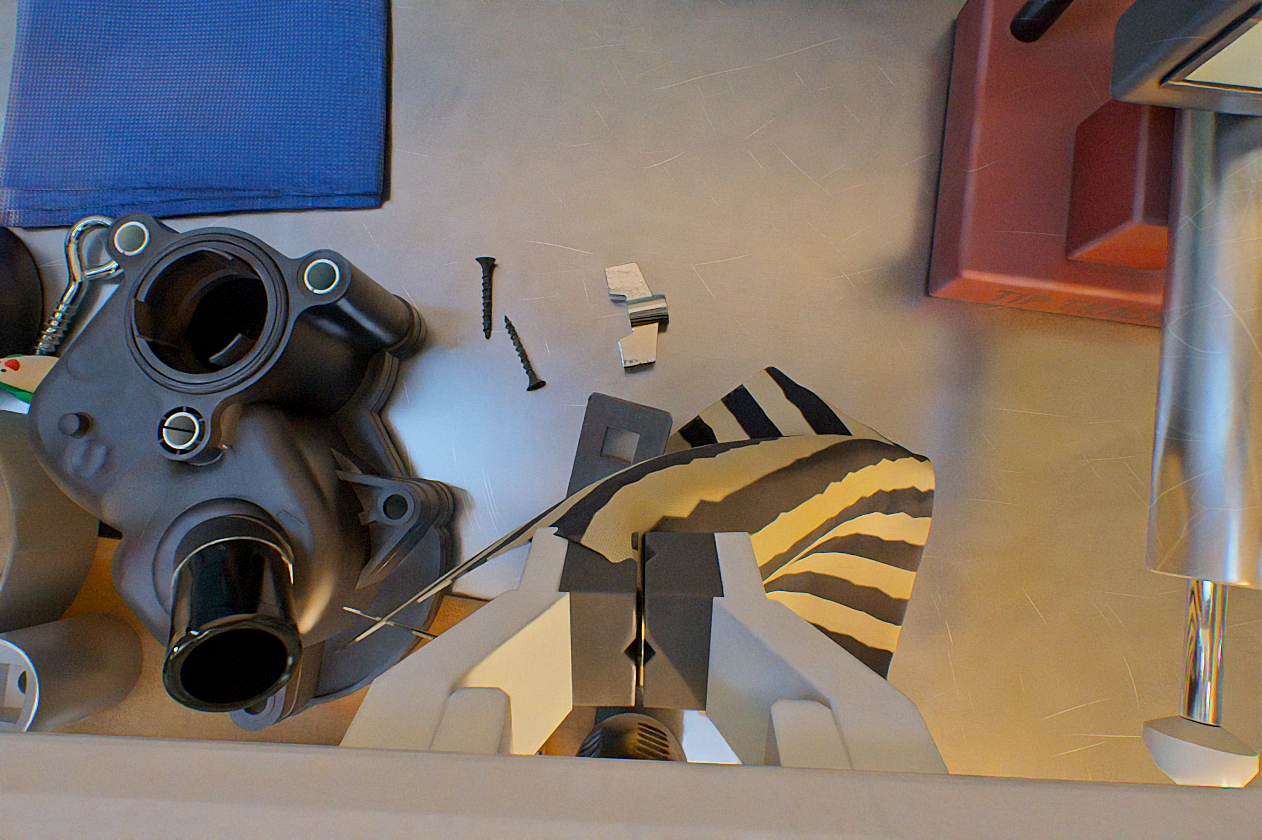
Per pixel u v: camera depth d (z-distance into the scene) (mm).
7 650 213
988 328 258
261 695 171
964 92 252
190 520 199
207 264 215
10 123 278
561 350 264
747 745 78
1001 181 236
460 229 272
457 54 281
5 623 231
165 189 273
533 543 91
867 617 239
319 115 272
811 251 265
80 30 281
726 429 254
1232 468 165
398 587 243
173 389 200
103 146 275
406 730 60
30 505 232
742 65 275
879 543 231
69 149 275
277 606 170
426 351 267
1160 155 199
